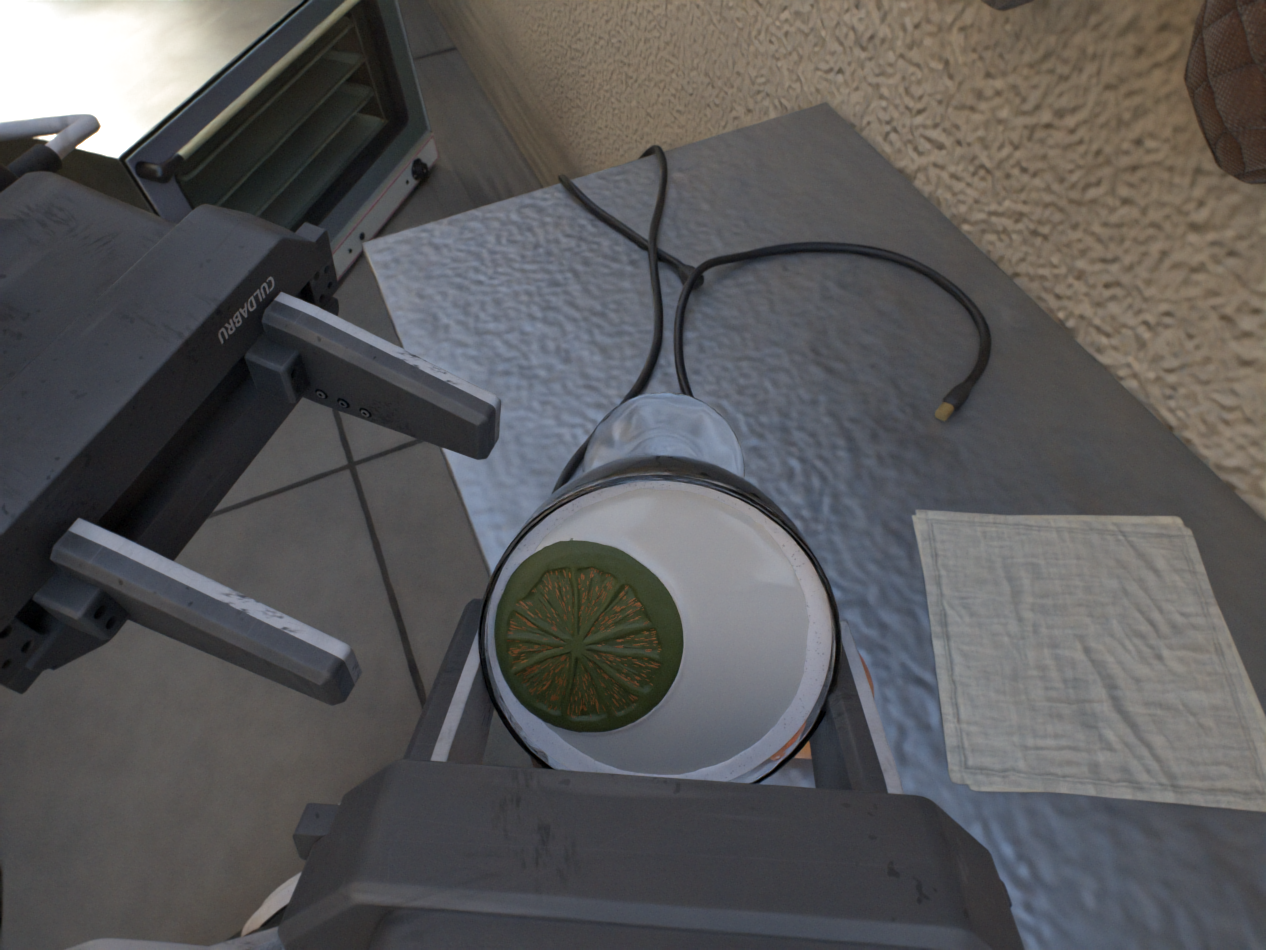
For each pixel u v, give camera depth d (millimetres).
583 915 115
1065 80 561
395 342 1820
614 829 125
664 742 183
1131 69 514
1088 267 599
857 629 499
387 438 1668
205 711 1358
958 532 532
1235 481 550
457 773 133
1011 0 503
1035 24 567
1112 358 609
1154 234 540
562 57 1576
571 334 648
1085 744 454
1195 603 499
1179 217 520
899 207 721
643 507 170
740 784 133
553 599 176
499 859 121
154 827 1257
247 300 186
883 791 145
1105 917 409
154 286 176
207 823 1258
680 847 123
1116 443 571
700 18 1009
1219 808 436
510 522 551
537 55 1729
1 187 202
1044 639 489
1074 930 406
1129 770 446
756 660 177
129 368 164
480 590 1466
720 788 132
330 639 160
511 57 1938
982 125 645
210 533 1554
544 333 649
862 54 749
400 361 194
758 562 171
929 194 733
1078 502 545
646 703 180
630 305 664
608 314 659
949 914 115
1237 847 425
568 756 184
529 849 122
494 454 584
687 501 169
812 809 129
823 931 114
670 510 170
